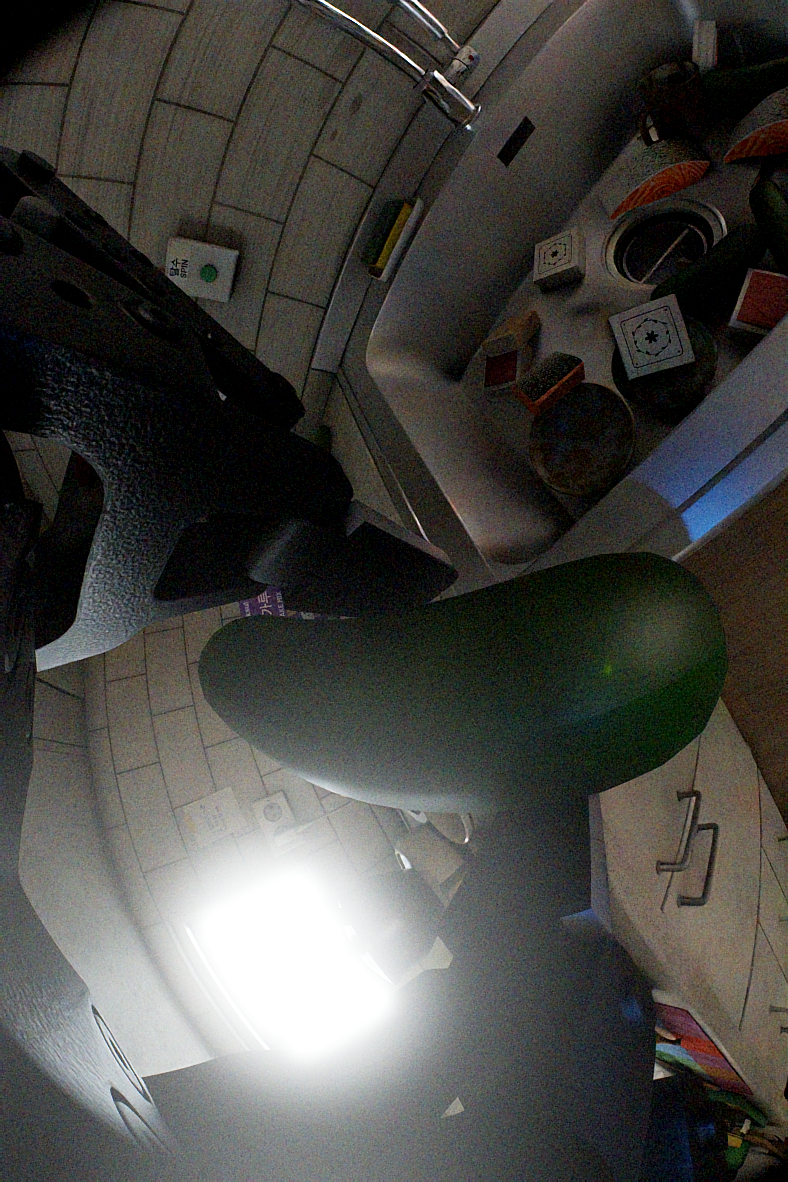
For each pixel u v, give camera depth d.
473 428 0.393
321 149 0.144
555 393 0.254
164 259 0.151
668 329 0.206
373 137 0.153
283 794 0.408
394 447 0.307
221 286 0.209
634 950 0.131
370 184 0.207
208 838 0.290
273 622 0.068
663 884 0.188
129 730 0.305
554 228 0.281
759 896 0.221
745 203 0.124
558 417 0.335
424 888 0.279
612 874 0.163
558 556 0.180
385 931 0.203
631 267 0.273
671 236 0.222
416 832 0.359
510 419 0.419
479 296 0.352
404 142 0.167
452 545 0.253
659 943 0.122
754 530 0.606
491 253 0.296
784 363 0.075
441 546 0.264
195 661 0.470
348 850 0.420
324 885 0.359
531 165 0.193
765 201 0.096
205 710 0.431
